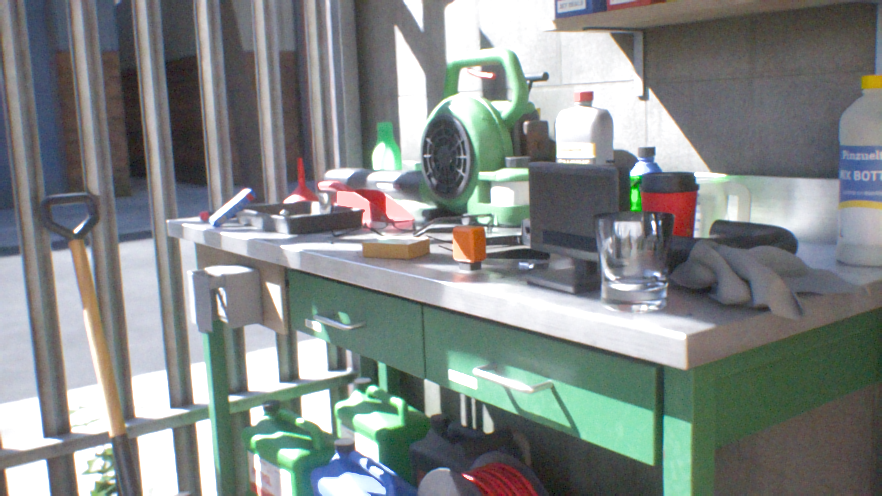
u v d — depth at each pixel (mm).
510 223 1671
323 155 2420
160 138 2154
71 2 2006
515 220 1666
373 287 1338
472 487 1471
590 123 1558
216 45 2216
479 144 1707
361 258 1408
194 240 1934
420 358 1349
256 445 2072
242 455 2365
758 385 1082
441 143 1792
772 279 952
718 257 983
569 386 1085
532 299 1057
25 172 1978
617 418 1025
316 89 2391
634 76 1641
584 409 1068
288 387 2364
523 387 1095
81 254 1978
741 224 1303
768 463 1516
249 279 1747
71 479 2111
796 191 1385
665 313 959
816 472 1443
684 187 1245
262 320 1773
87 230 2010
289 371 2426
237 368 2335
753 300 952
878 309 1153
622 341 935
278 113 2331
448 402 2284
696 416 939
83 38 2021
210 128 2228
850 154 1163
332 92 2418
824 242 1358
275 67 2312
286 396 2413
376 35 2342
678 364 877
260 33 2281
